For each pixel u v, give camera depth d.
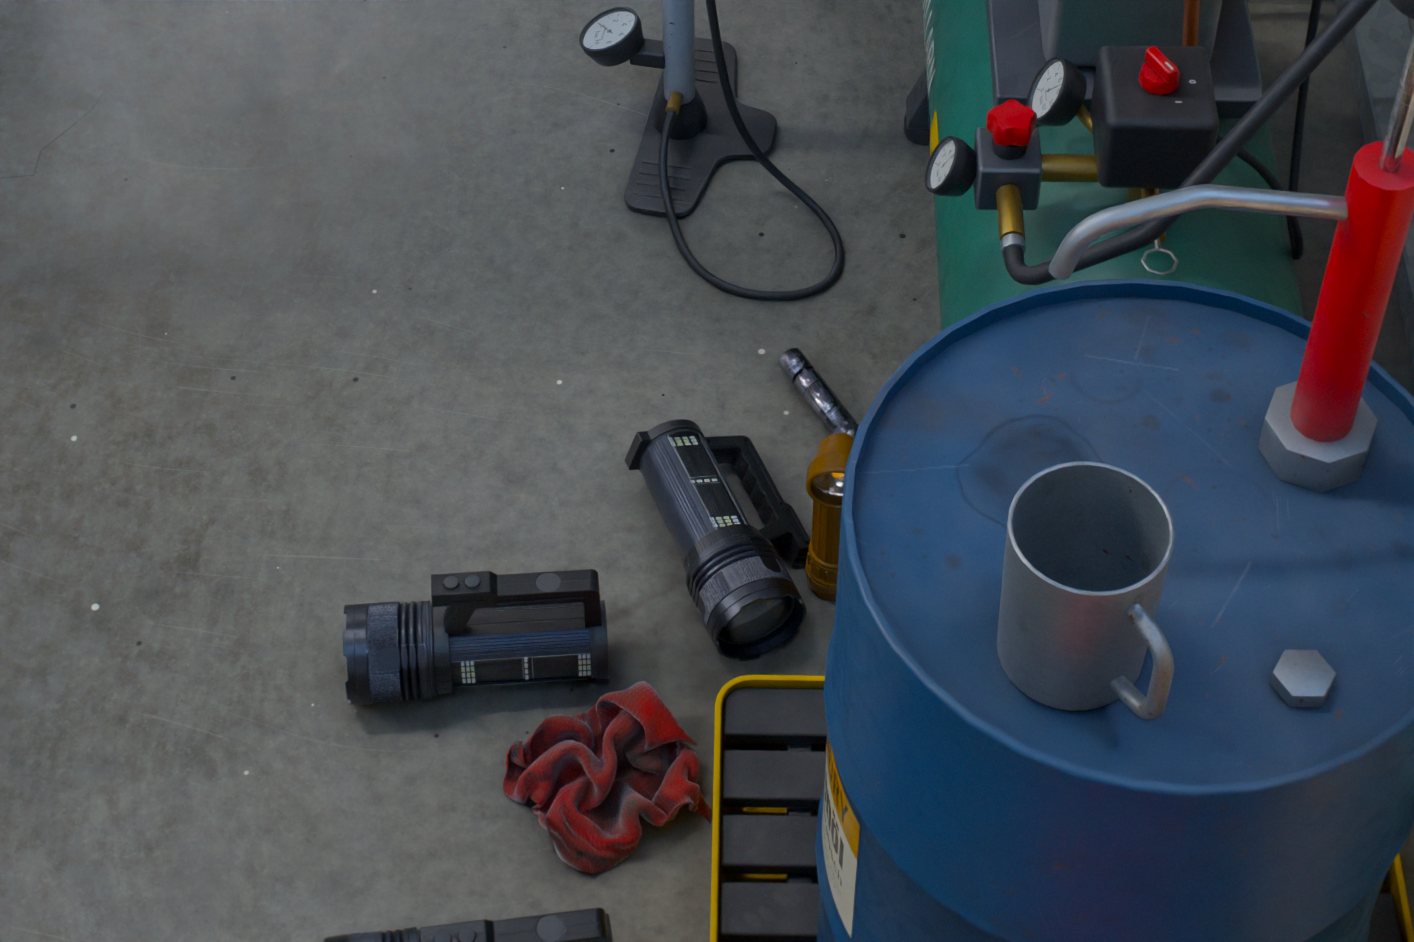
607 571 2.368
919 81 2.710
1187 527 1.573
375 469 2.448
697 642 2.315
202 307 2.586
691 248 2.636
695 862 2.168
